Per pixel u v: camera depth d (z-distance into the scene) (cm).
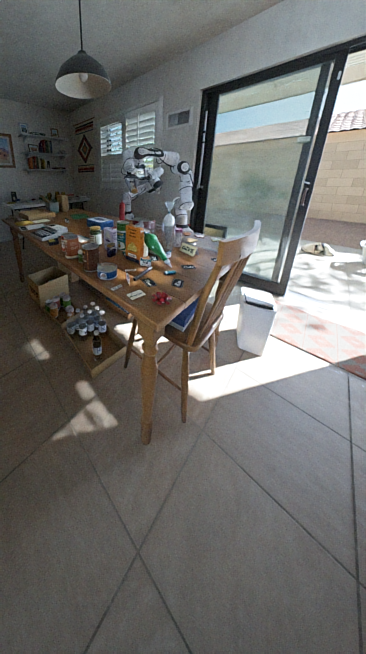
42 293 170.7
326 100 143.1
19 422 93.4
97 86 141.0
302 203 159.4
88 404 100.2
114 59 215.3
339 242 325.8
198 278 77.9
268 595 54.1
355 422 91.0
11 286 210.6
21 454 82.6
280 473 76.0
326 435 86.7
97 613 52.3
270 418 93.1
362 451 81.5
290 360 121.6
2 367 120.7
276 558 59.2
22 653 48.0
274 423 91.2
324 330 143.4
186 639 49.1
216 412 95.8
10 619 51.7
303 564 58.3
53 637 49.6
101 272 77.9
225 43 177.5
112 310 170.0
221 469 77.3
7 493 72.4
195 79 202.5
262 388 106.1
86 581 56.4
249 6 150.4
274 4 149.0
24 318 162.4
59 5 146.2
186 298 65.5
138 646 48.5
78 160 398.3
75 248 98.3
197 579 56.4
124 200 252.4
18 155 346.3
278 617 51.4
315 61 143.5
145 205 286.5
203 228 232.7
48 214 198.7
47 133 372.1
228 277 69.9
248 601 53.4
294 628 50.1
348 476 74.9
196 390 105.7
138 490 72.5
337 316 157.6
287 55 149.6
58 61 217.0
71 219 190.3
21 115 337.3
